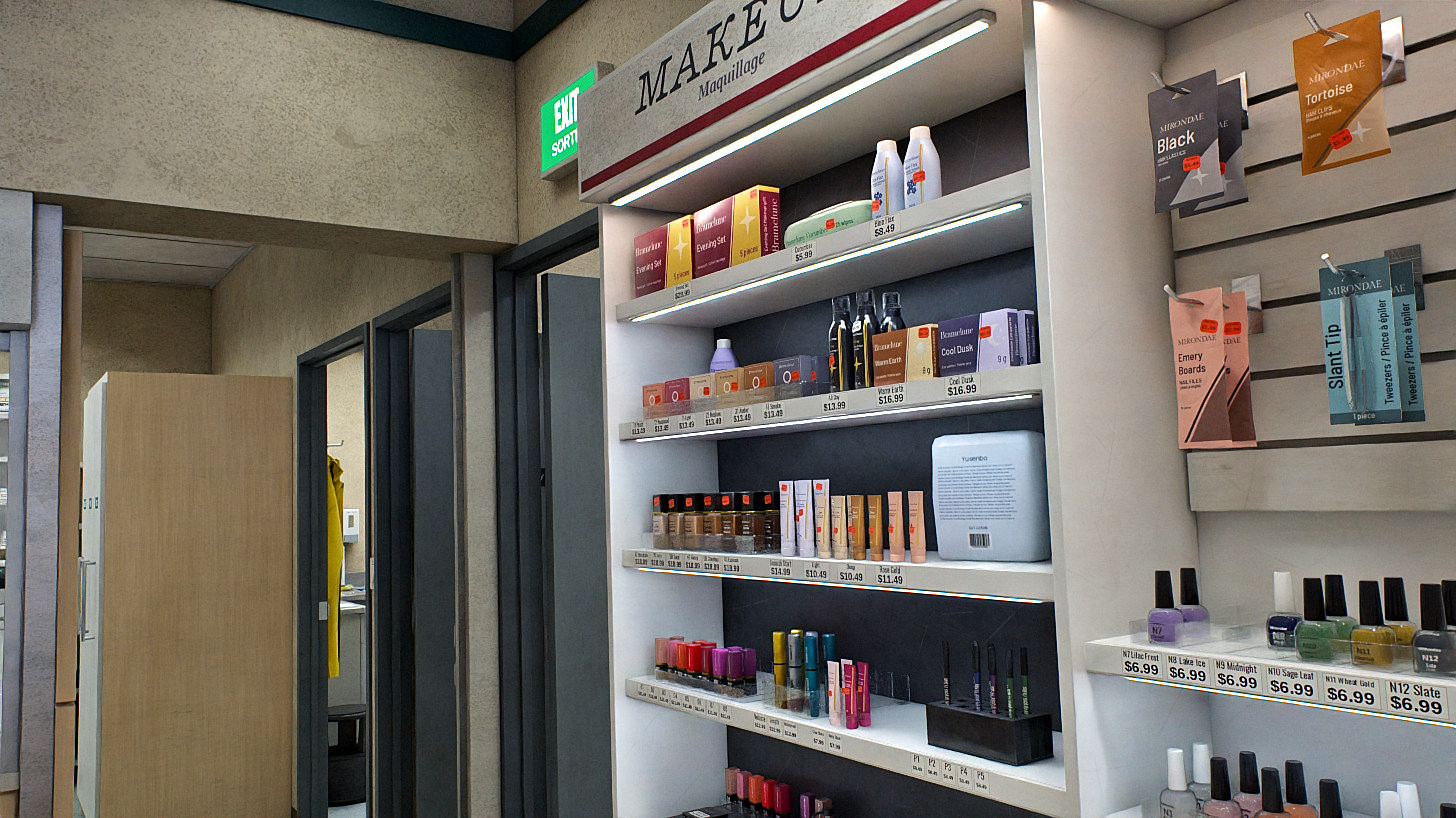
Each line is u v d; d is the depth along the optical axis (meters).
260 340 5.699
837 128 1.640
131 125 2.455
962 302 1.587
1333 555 1.149
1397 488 1.080
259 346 5.717
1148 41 1.302
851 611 1.778
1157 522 1.233
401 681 3.943
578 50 2.683
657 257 1.927
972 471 1.396
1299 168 1.165
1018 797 1.213
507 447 3.034
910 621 1.665
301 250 4.997
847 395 1.463
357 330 4.188
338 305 4.462
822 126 1.629
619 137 1.874
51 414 2.407
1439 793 1.064
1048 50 1.193
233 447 4.933
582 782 3.026
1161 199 1.186
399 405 4.023
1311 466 1.149
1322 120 1.040
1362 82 1.013
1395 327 1.032
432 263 3.535
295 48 2.672
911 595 1.664
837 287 1.737
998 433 1.380
